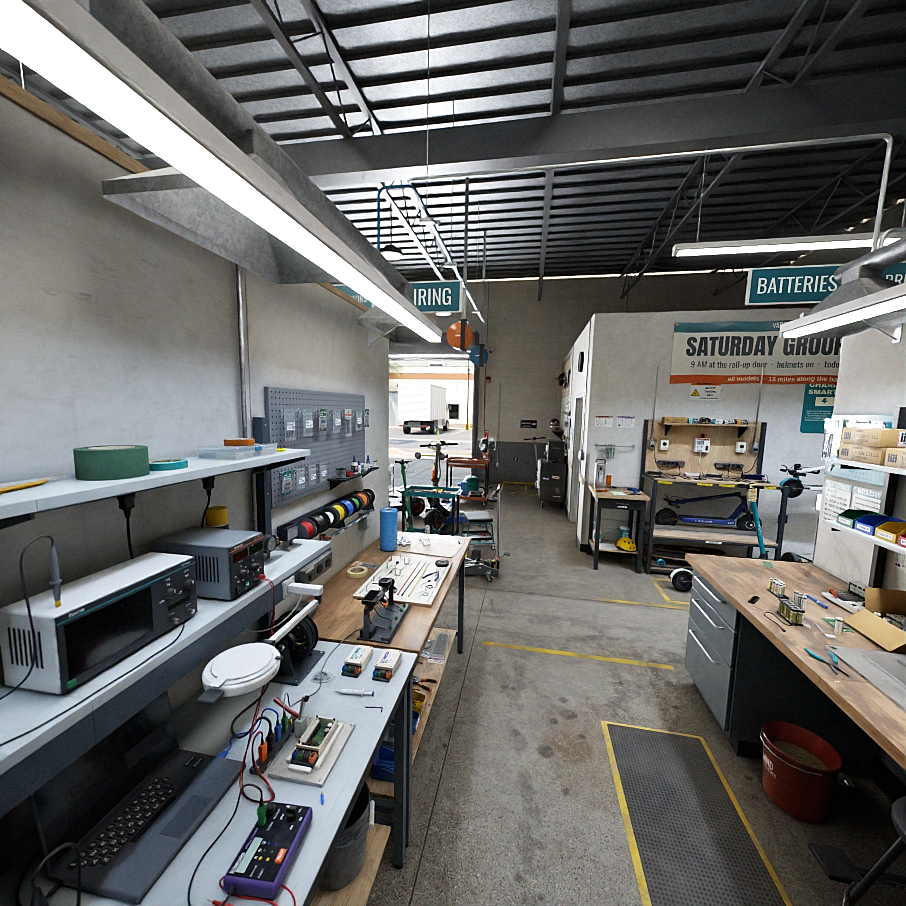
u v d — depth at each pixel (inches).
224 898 31.10
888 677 58.37
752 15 124.51
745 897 61.78
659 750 87.56
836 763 74.42
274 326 65.35
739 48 135.54
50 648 28.22
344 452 90.19
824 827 72.95
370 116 167.10
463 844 68.37
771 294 98.92
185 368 48.98
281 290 66.77
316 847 34.68
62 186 35.81
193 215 44.21
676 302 355.12
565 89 153.39
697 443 191.65
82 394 37.97
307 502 77.43
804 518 189.73
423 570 91.66
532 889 62.32
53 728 26.36
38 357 34.54
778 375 184.95
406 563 94.89
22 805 35.01
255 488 60.66
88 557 39.12
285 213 39.26
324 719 46.53
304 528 67.83
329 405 82.54
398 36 133.18
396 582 85.11
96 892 31.15
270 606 48.14
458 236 288.59
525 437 392.57
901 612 72.12
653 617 144.65
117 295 40.75
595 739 90.55
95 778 35.58
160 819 36.07
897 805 52.06
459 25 128.95
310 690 53.44
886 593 72.68
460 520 254.12
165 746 41.89
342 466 89.51
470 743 88.67
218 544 42.58
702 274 349.03
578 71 145.28
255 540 45.80
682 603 155.74
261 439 60.88
